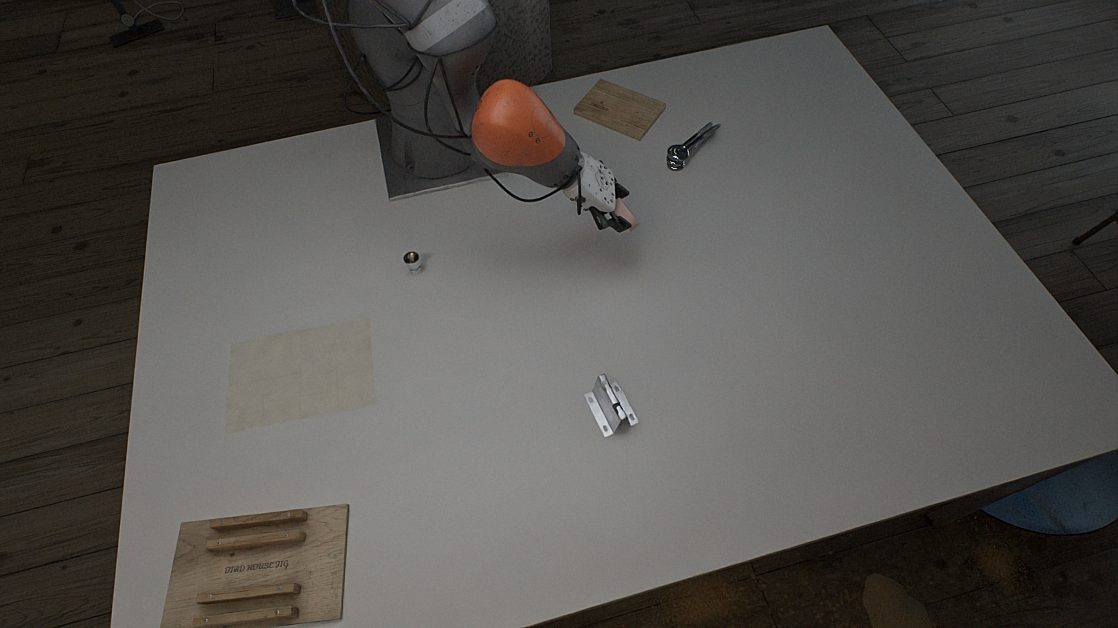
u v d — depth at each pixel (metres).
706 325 1.283
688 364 1.238
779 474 1.119
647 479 1.123
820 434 1.154
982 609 1.691
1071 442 1.129
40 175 2.685
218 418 1.216
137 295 2.338
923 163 1.491
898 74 2.817
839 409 1.178
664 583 1.032
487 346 1.276
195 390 1.249
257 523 1.074
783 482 1.111
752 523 1.076
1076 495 1.791
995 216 2.381
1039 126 2.616
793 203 1.442
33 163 2.725
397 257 1.403
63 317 2.298
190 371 1.272
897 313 1.281
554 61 2.954
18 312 2.318
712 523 1.079
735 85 1.659
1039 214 2.377
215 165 1.576
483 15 0.903
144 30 3.182
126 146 2.759
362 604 1.033
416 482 1.136
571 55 2.973
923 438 1.143
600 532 1.078
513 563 1.057
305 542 1.076
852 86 1.640
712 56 1.724
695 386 1.213
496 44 2.458
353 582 1.051
